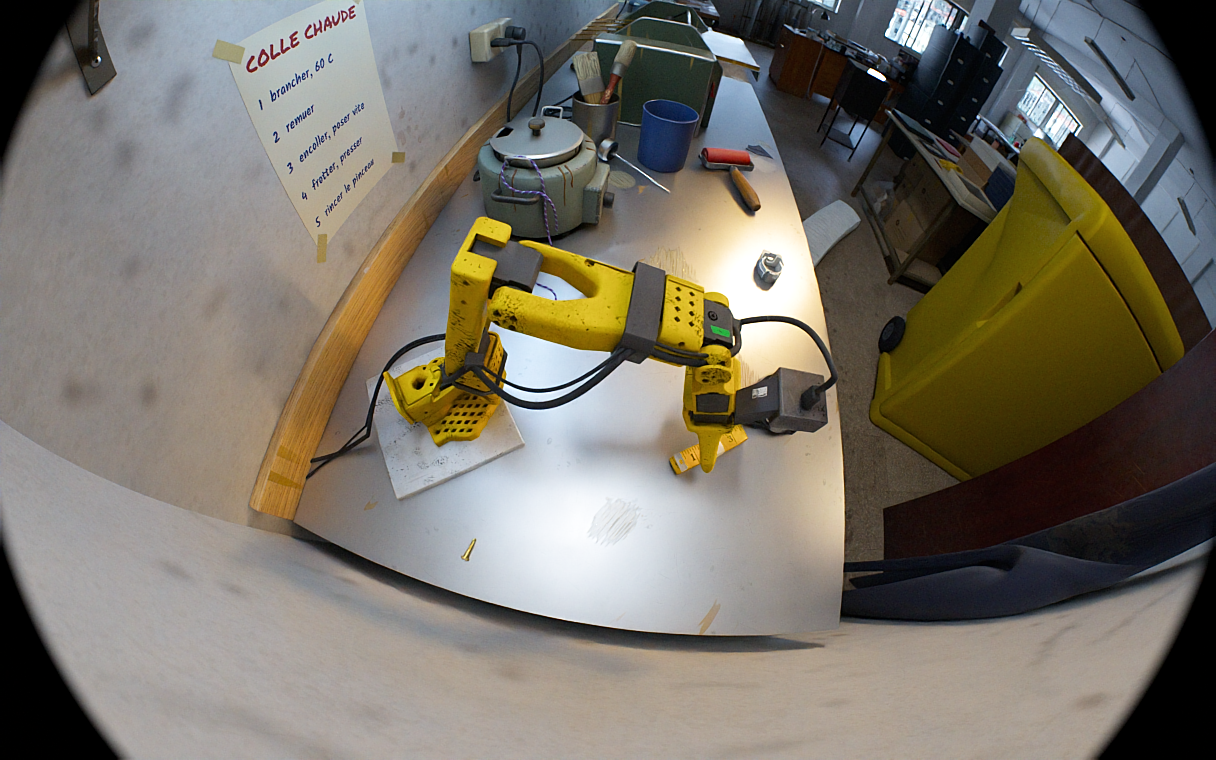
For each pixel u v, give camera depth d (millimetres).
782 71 3293
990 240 925
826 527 383
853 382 1507
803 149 2660
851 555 1112
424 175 535
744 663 272
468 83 563
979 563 322
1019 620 182
